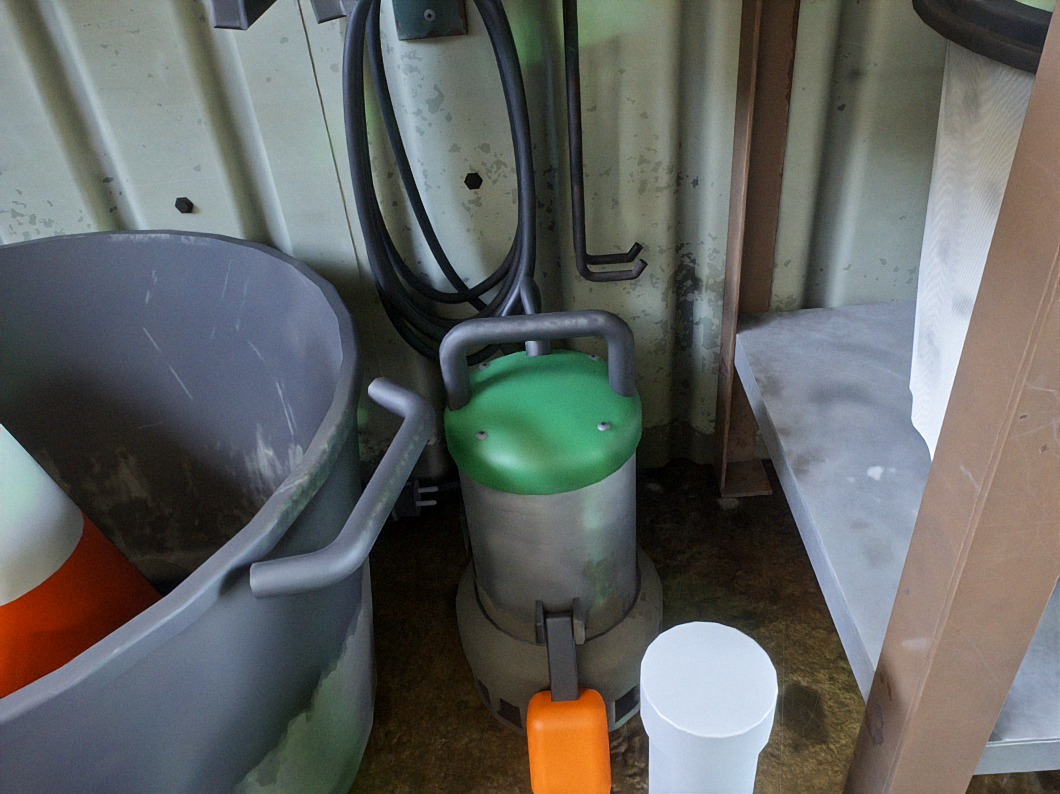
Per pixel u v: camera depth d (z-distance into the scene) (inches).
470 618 23.72
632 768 23.52
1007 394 11.13
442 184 26.24
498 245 27.53
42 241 25.61
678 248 28.21
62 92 24.69
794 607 27.50
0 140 25.10
